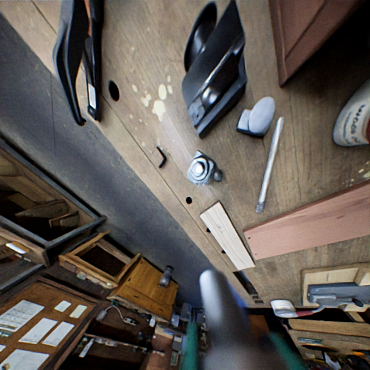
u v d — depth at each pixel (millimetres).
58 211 1274
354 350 732
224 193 242
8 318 1009
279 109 150
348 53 116
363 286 294
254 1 109
